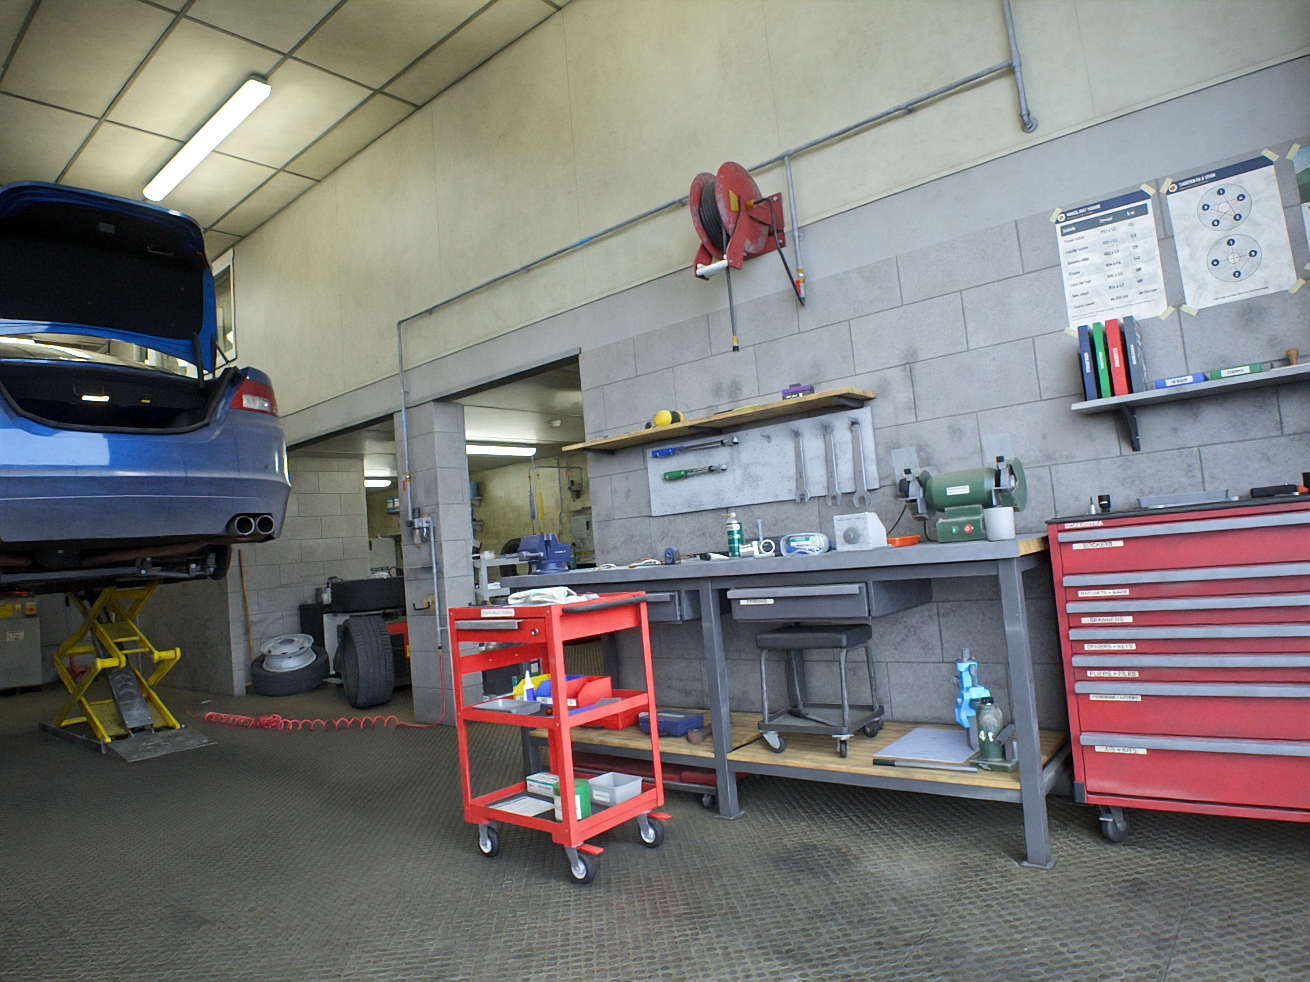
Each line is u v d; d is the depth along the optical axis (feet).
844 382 10.561
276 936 7.000
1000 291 9.285
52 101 14.873
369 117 16.887
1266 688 6.331
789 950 6.083
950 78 9.649
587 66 13.608
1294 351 7.316
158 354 26.618
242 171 18.505
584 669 22.383
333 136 17.474
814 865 7.659
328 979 6.172
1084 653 7.797
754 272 11.450
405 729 16.033
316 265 19.504
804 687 10.777
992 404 9.349
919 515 8.729
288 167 18.586
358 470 27.529
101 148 16.764
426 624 16.453
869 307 10.336
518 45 14.761
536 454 30.938
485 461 31.647
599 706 8.571
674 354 12.369
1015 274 9.176
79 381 11.698
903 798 9.316
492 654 9.201
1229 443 7.835
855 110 10.460
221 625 23.012
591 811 8.299
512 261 14.809
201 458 11.434
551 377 17.869
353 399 18.306
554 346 14.063
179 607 25.120
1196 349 8.019
